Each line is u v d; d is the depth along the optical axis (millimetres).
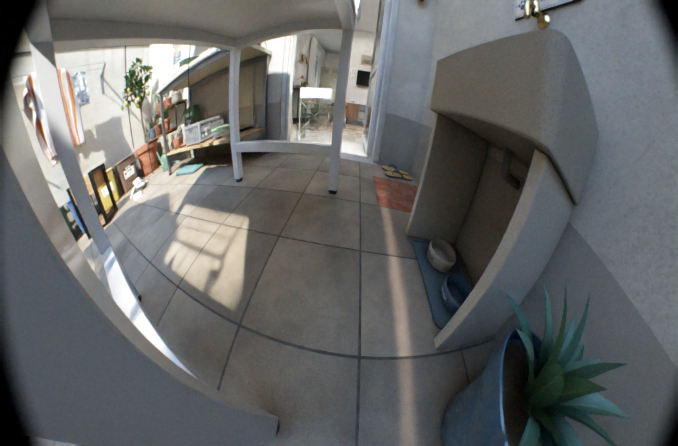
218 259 458
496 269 207
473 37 377
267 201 768
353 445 193
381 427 223
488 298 241
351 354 344
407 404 258
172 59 585
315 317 401
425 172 569
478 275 523
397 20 775
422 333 394
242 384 234
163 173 1027
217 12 177
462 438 122
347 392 278
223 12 195
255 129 1180
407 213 872
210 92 1030
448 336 317
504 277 210
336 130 728
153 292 254
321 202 822
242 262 477
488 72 162
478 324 298
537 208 132
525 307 254
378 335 386
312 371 301
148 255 330
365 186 1045
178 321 254
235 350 283
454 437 142
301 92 1874
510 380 117
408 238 707
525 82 84
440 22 631
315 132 2457
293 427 203
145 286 243
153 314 211
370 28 3062
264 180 943
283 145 777
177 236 469
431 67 934
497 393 99
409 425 221
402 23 779
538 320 189
